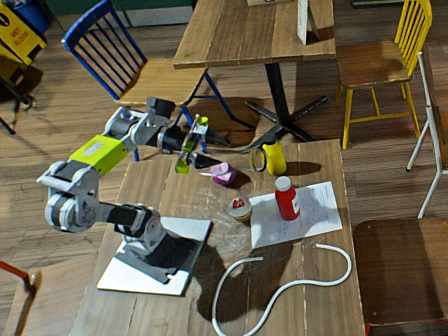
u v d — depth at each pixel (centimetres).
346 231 117.1
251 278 107.8
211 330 98.8
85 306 103.6
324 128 256.5
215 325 98.8
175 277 107.1
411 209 212.8
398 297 134.3
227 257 112.2
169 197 127.0
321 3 212.2
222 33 193.7
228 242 115.5
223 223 119.9
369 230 152.1
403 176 228.2
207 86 288.9
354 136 251.0
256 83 290.1
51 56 319.8
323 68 300.9
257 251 113.3
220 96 248.8
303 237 116.1
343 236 116.0
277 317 100.6
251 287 106.1
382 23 343.6
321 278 107.4
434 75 292.1
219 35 192.5
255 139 251.0
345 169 232.7
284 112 243.1
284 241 115.2
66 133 258.5
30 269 193.8
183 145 99.6
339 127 256.9
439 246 146.9
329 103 273.2
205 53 182.2
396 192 220.6
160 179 132.1
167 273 107.5
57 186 79.5
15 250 201.1
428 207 213.4
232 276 108.3
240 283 106.9
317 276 107.8
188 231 116.8
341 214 121.2
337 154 138.0
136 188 129.7
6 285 188.5
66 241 204.0
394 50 234.5
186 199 126.3
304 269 109.3
